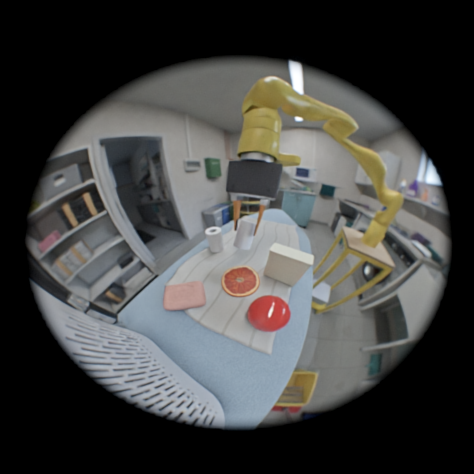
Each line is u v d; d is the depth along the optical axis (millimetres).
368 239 294
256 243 341
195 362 76
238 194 191
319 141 1075
